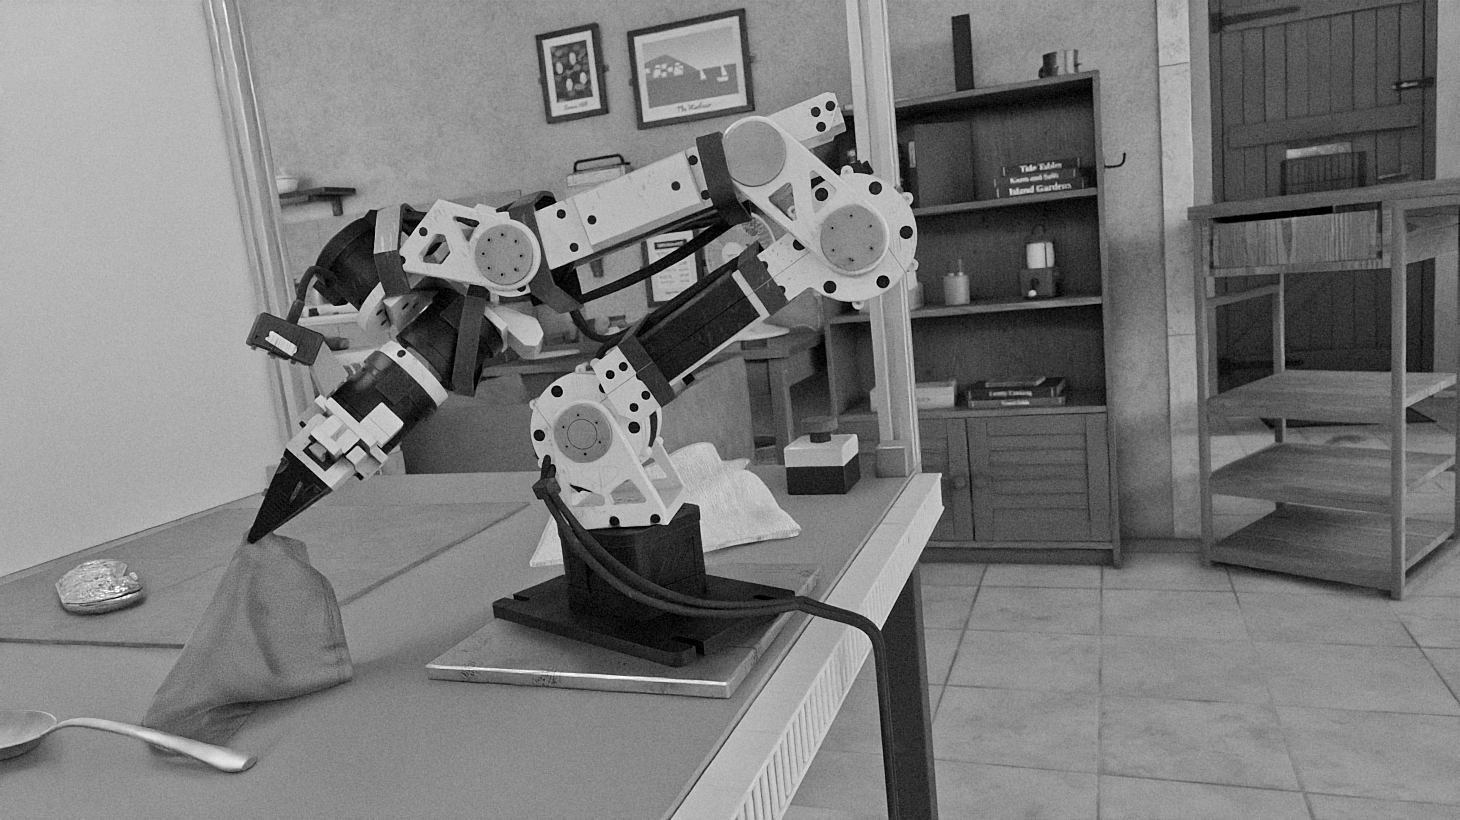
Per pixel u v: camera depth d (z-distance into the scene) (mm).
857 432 2968
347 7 3678
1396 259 2234
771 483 1163
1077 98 2847
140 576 1029
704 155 637
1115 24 2785
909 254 641
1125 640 2298
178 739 592
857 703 2125
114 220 1253
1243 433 4248
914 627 1178
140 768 596
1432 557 2539
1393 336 2266
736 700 602
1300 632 2242
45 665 798
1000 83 2921
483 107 3553
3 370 1119
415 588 900
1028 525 2837
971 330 3077
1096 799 1679
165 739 591
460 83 3568
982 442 2839
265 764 584
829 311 2943
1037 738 1900
